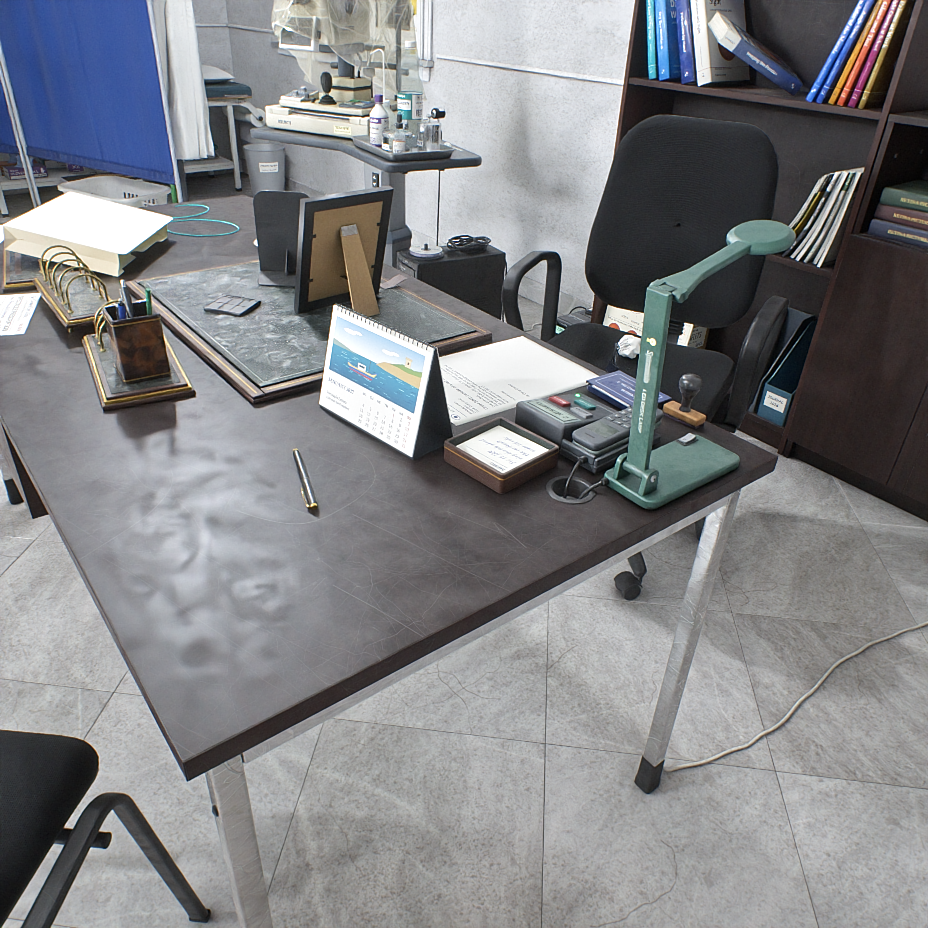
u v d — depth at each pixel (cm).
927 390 208.6
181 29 361.5
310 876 128.1
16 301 142.8
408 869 129.8
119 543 83.4
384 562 82.4
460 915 123.6
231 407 110.8
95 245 154.4
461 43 358.7
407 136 245.5
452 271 275.6
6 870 80.4
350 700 74.2
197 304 140.9
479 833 135.8
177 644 71.1
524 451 99.1
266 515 88.8
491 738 153.2
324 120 274.0
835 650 177.9
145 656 69.7
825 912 126.4
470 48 354.9
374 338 101.6
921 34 190.3
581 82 309.8
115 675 163.1
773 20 239.2
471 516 90.2
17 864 81.3
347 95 281.5
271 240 154.3
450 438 99.7
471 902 125.5
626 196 193.0
